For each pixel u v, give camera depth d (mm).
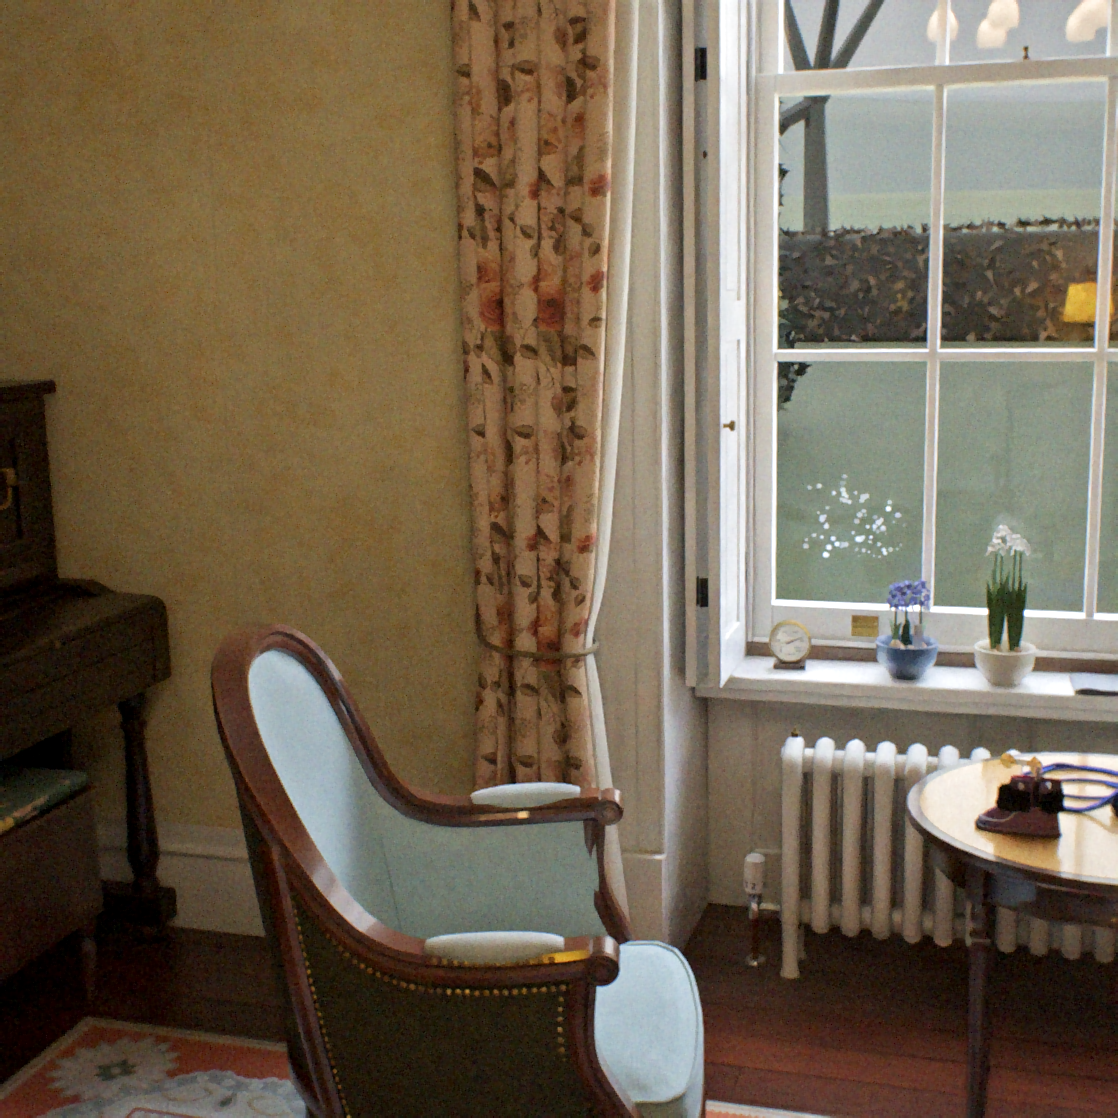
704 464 3274
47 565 3430
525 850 2493
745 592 3507
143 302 3357
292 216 3222
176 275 3322
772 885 3617
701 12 3090
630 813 3232
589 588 3019
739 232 3264
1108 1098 2795
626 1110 1987
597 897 2510
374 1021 2004
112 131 3303
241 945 3494
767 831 3606
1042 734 3385
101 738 3594
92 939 3189
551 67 2838
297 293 3251
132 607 3283
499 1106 1992
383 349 3219
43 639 3007
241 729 1992
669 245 3058
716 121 3019
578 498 2973
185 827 3563
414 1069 2001
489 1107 1995
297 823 1985
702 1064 2180
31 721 2965
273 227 3239
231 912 3551
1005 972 3290
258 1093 2859
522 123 2874
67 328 3422
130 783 3447
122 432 3430
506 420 3023
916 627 3282
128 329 3379
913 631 3284
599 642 3163
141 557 3475
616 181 2874
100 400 3431
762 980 3276
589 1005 1945
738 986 3251
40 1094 2871
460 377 3182
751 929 3524
